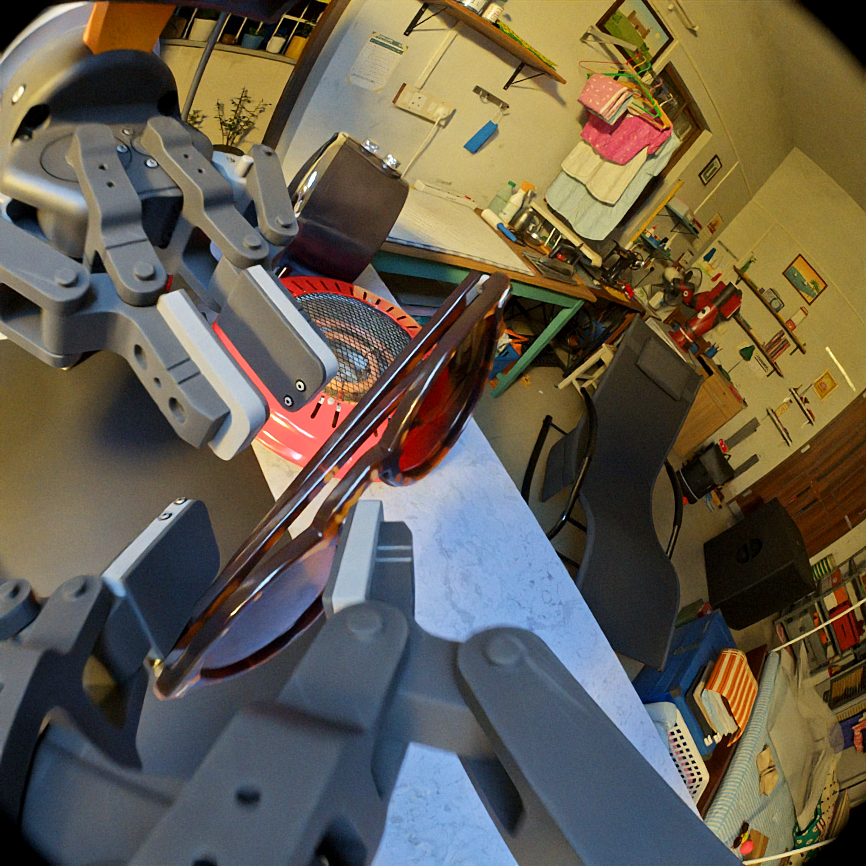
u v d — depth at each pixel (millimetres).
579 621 537
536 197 1879
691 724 1115
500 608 490
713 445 2720
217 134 2148
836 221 2055
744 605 2052
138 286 73
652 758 433
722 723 1011
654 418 1918
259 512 413
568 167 1630
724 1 805
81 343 72
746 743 1033
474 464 624
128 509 335
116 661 55
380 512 91
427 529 511
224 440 90
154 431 397
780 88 1431
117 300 73
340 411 434
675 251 2975
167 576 76
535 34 1034
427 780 316
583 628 532
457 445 631
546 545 597
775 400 2925
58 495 296
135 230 77
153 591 70
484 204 1793
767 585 1912
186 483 386
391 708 50
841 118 1079
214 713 272
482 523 561
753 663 1537
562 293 1692
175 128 89
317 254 563
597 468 1787
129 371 417
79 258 85
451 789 318
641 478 1903
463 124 1352
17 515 258
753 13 833
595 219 1666
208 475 405
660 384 1865
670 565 1485
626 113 1294
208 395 81
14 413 300
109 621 56
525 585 531
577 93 1353
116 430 370
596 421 1665
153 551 72
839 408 2412
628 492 1814
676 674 1308
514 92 1277
